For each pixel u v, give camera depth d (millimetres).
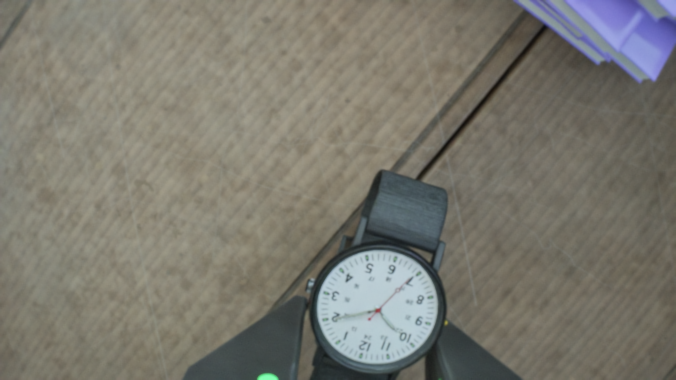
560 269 195
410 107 189
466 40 185
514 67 189
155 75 189
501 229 194
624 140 188
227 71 189
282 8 185
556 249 194
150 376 205
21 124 193
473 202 193
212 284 199
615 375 201
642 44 148
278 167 193
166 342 202
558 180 191
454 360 139
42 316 203
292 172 193
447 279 197
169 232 197
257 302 199
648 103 186
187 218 196
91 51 188
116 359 204
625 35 140
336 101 189
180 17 186
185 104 190
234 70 189
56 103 191
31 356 205
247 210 195
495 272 196
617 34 139
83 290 201
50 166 194
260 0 185
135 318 201
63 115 192
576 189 191
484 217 193
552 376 201
